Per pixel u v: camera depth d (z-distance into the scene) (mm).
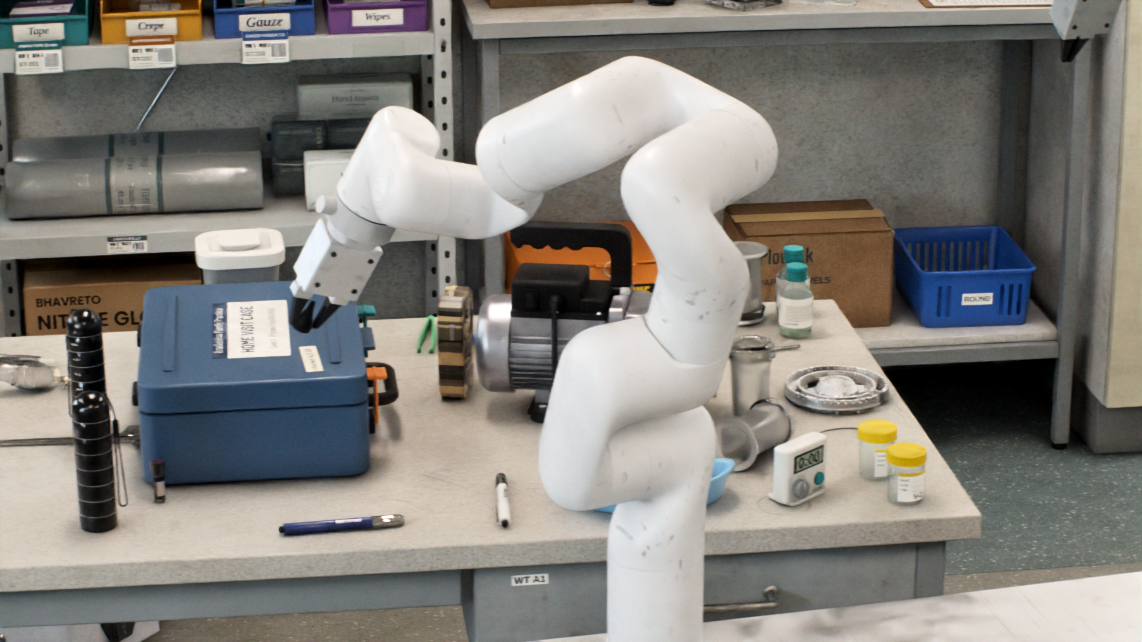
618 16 4793
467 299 3203
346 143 5103
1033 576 4616
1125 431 5143
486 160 2493
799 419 3145
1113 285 4984
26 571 2762
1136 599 2821
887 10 4834
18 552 2793
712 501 2903
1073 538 4769
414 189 2586
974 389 5507
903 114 5446
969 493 4977
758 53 5369
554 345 3093
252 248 3348
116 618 2832
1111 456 5143
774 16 4807
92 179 4971
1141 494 4959
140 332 3180
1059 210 5299
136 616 2834
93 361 3056
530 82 5335
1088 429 5186
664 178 2319
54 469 3016
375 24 4859
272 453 2959
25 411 3193
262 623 4471
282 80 5275
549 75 5334
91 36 4878
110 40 4812
